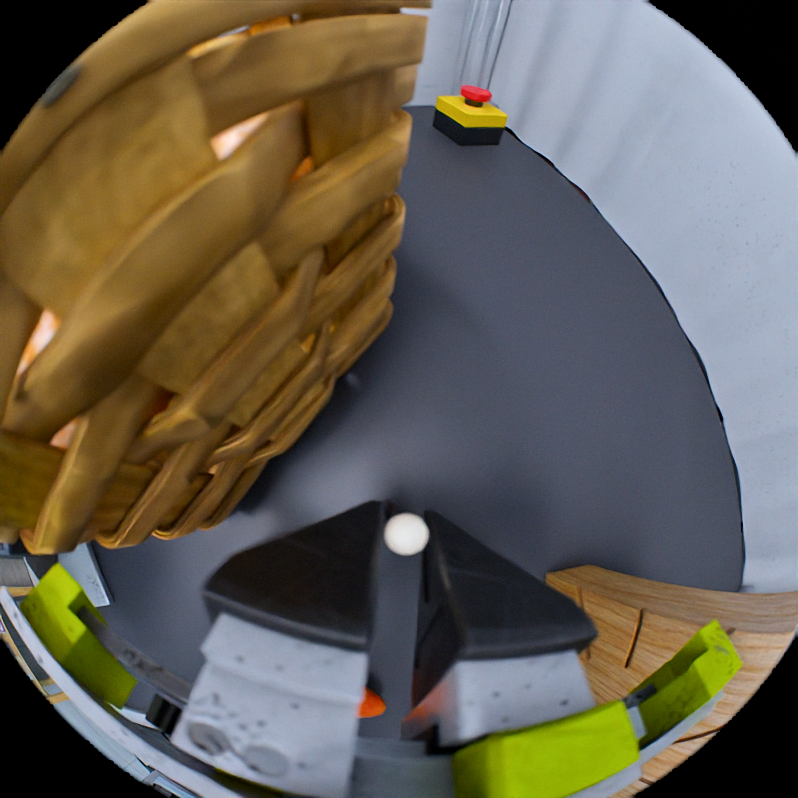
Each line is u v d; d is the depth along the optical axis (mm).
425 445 200
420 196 265
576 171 291
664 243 232
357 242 93
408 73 51
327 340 114
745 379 180
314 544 57
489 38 196
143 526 69
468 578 54
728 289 169
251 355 66
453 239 250
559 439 207
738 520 193
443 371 215
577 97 202
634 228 258
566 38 123
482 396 212
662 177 179
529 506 193
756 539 158
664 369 235
